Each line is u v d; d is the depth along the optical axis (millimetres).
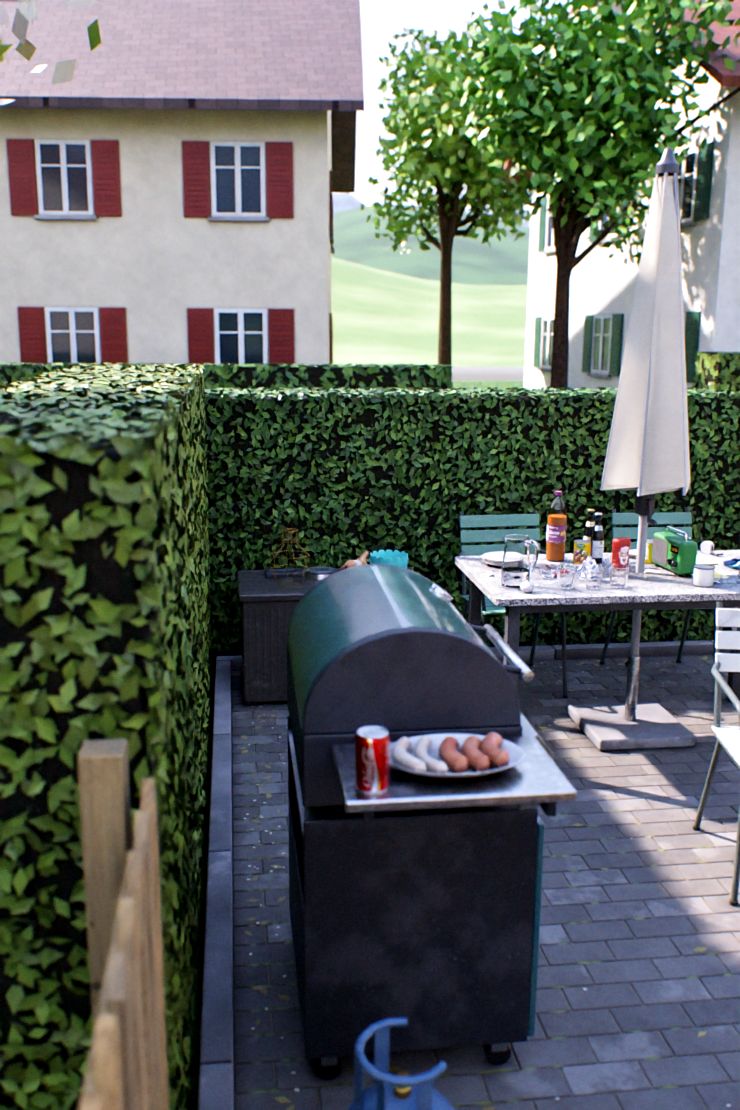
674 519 5439
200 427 4306
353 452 5413
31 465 1612
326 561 5511
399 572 2781
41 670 1698
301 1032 2654
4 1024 1830
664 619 5850
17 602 1667
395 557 5210
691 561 4393
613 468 4341
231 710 4904
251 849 3582
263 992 2806
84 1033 1837
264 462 5365
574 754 4409
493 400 5428
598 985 2848
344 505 5469
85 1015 1846
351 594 2587
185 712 2722
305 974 2370
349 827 2302
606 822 3798
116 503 1653
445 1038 2456
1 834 1740
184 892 2450
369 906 2352
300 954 2520
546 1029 2667
